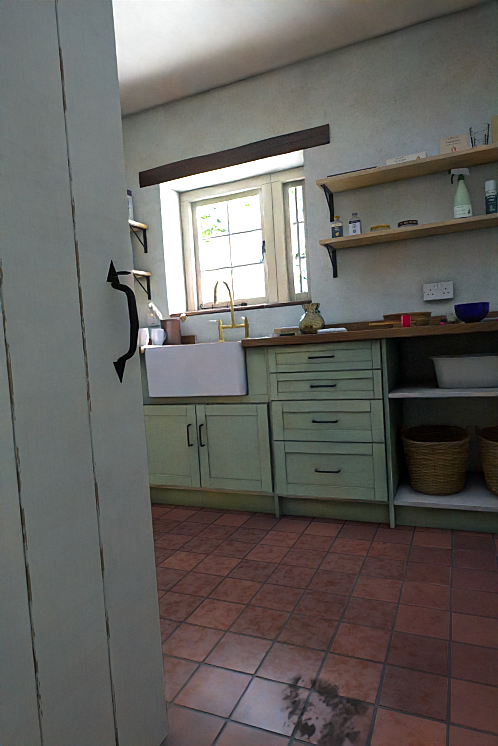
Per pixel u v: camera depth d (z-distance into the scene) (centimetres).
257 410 243.7
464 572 177.3
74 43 91.0
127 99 311.8
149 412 270.8
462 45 247.6
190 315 325.1
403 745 104.1
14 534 75.2
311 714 114.5
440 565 184.2
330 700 118.4
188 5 230.3
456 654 132.4
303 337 228.4
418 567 183.4
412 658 132.0
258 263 334.3
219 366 248.3
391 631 144.9
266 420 242.1
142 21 239.4
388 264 270.3
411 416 270.2
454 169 241.9
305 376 232.1
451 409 261.4
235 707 118.5
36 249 81.1
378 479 221.5
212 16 239.0
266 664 133.4
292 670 130.3
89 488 90.3
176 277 341.6
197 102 310.7
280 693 122.0
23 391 77.7
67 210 87.8
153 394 266.5
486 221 234.4
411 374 268.5
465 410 258.6
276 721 113.0
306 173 285.3
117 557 96.6
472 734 105.8
